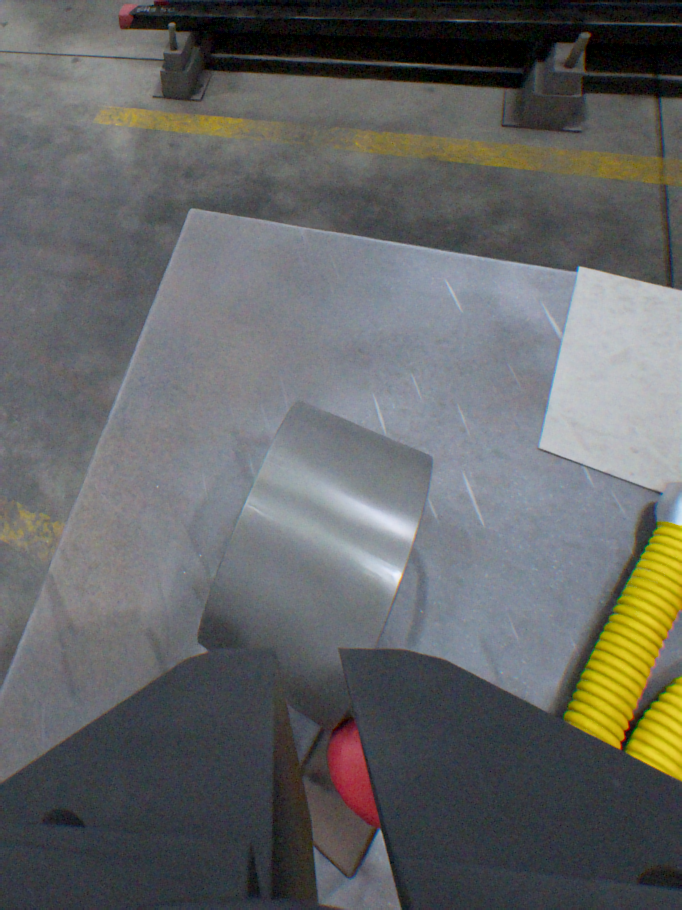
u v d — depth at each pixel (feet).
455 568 0.881
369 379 1.067
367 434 0.757
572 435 0.933
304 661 0.649
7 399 4.463
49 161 5.812
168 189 5.202
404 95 5.087
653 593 0.766
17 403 4.422
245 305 1.215
